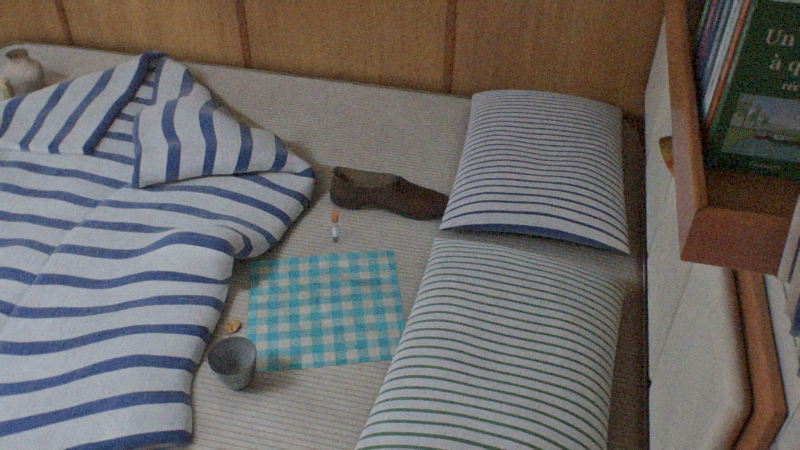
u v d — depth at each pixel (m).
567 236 1.666
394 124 2.093
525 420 1.227
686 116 0.776
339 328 1.526
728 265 0.686
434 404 1.256
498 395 1.264
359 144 2.016
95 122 1.994
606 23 2.015
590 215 1.665
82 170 1.874
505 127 1.873
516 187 1.707
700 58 0.869
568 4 2.005
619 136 1.922
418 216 1.778
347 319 1.541
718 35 0.789
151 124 1.870
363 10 2.148
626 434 1.364
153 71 2.255
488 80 2.199
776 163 0.751
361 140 2.030
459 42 2.144
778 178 0.760
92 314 1.488
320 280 1.630
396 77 2.262
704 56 0.836
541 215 1.666
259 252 1.660
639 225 1.805
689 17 1.031
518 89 2.196
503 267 1.487
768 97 0.710
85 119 2.000
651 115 1.860
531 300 1.420
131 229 1.675
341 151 1.993
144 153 1.757
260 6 2.214
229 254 1.551
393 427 1.243
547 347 1.340
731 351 0.904
